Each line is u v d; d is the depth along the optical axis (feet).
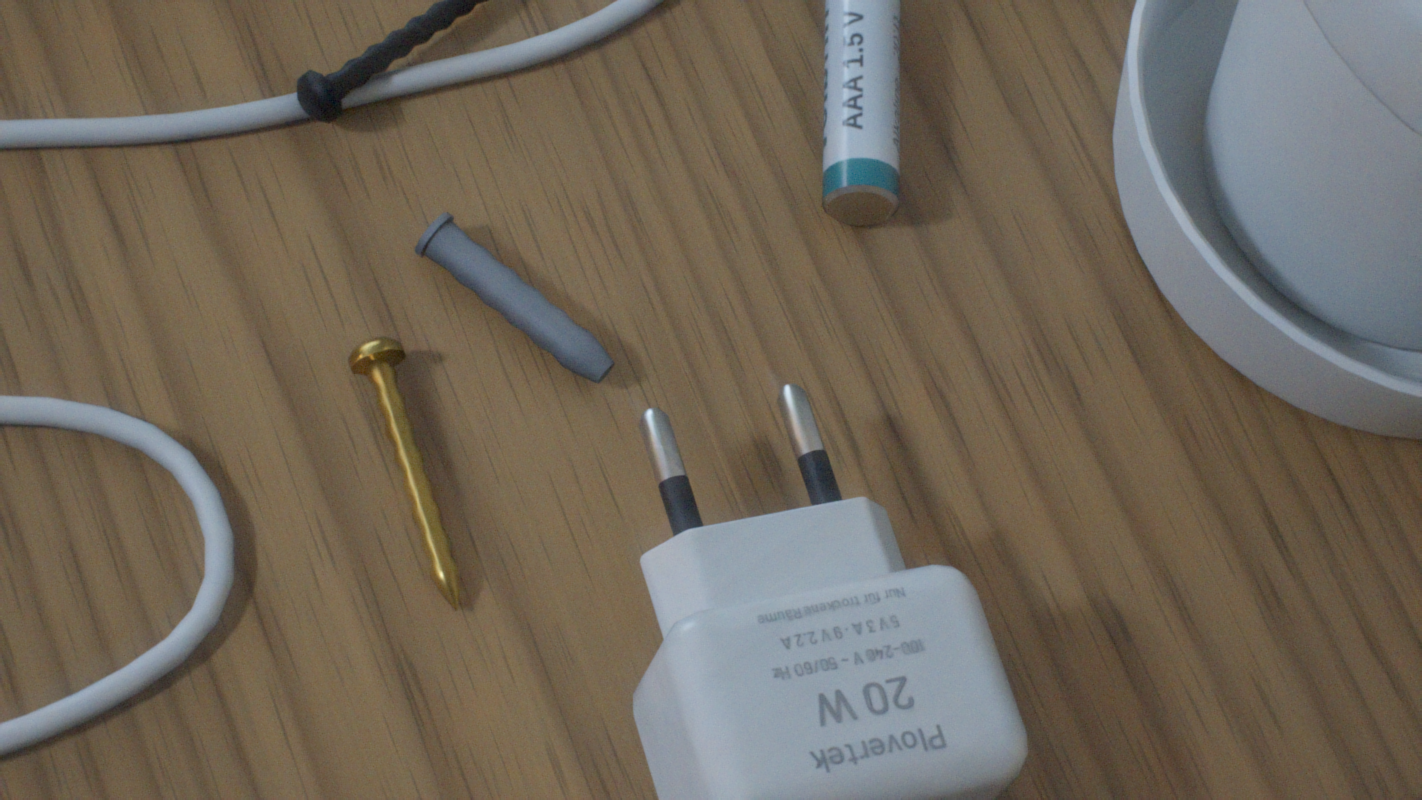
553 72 1.484
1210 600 1.438
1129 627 1.422
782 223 1.475
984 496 1.435
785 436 1.426
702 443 1.415
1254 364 1.471
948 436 1.445
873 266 1.476
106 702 1.290
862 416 1.439
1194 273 1.452
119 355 1.370
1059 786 1.380
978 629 1.302
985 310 1.479
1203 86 1.548
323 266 1.411
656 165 1.474
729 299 1.451
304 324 1.397
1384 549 1.470
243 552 1.343
